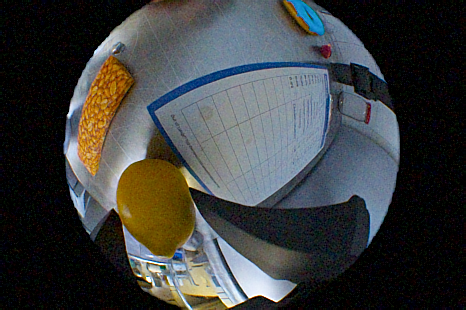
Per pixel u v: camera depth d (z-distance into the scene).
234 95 0.078
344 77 0.095
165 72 0.052
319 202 0.196
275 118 0.105
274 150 0.127
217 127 0.085
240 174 0.121
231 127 0.090
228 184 0.121
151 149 0.073
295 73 0.087
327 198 0.188
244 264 0.153
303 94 0.106
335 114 0.204
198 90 0.066
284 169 0.162
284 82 0.088
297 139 0.140
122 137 0.056
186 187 0.060
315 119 0.143
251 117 0.093
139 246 0.448
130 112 0.052
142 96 0.052
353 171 0.171
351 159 0.199
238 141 0.099
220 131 0.087
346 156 0.220
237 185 0.129
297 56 0.081
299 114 0.119
